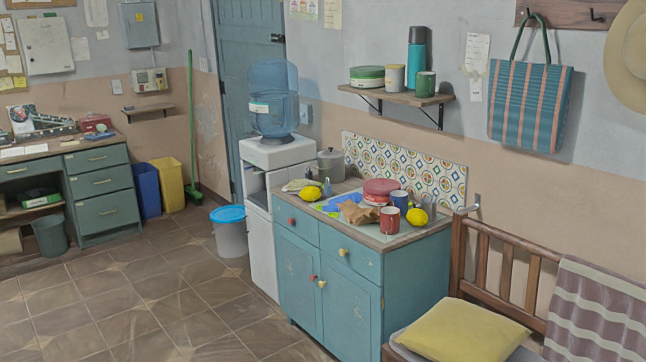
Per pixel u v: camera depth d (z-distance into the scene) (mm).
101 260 3660
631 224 1655
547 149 1761
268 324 2888
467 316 1928
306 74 2952
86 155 3629
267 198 3004
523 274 2046
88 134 3799
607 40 1528
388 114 2469
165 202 4346
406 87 2301
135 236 3997
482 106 2018
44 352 2740
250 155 2820
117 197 3832
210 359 2635
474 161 2113
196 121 4491
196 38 4080
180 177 4338
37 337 2866
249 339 2772
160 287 3295
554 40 1720
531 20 1750
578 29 1648
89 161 3651
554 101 1705
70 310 3095
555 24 1686
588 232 1781
